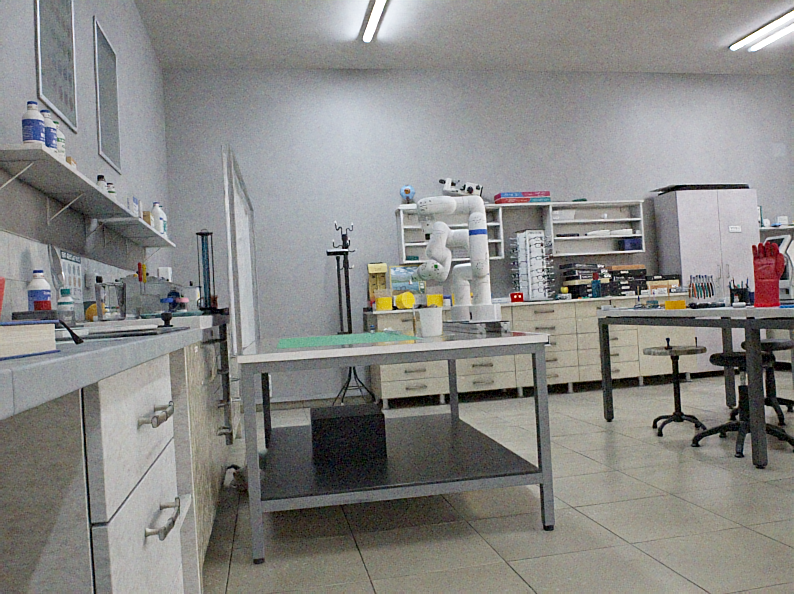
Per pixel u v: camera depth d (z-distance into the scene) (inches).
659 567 83.14
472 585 81.60
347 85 249.33
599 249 266.20
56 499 27.29
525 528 100.92
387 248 250.55
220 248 239.29
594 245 265.84
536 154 262.53
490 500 116.36
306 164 245.75
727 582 77.38
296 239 244.38
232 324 93.92
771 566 80.84
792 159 284.47
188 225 237.44
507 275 259.01
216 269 238.85
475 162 257.79
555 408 208.44
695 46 245.68
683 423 172.11
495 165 259.27
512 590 79.45
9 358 20.81
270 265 242.41
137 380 35.80
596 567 84.56
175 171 237.07
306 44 224.23
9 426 27.03
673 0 205.21
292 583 85.42
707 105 277.36
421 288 246.79
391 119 252.10
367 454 112.93
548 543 94.09
